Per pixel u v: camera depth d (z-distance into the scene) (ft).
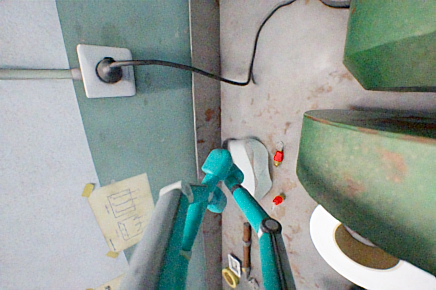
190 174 1.597
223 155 0.462
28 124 0.774
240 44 1.155
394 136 0.178
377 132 0.194
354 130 0.220
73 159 0.950
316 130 0.304
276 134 1.110
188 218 0.394
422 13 0.177
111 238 1.221
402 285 0.575
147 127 1.217
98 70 0.767
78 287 1.130
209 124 1.457
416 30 0.185
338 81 0.750
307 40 0.809
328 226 0.782
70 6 0.759
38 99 0.777
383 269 0.623
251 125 1.266
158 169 1.363
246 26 1.076
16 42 0.671
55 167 0.896
